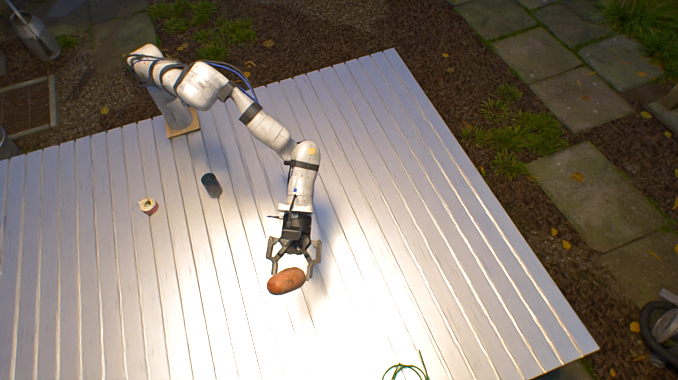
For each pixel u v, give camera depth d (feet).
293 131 5.045
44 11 11.024
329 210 4.432
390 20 10.214
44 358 3.759
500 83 8.905
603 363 5.911
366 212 4.398
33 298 4.065
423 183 4.559
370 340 3.704
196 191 4.642
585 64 9.071
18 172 4.899
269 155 4.865
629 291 6.424
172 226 4.417
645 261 6.665
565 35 9.602
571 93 8.647
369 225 4.315
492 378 3.498
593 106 8.431
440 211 4.364
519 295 3.897
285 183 4.691
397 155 4.814
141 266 4.189
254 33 10.178
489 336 3.677
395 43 9.754
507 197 7.407
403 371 3.557
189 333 3.812
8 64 9.960
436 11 10.315
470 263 4.044
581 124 8.200
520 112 8.447
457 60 9.348
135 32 10.405
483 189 4.483
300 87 5.441
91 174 4.837
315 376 3.568
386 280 3.991
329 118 5.130
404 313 3.816
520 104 8.562
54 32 10.535
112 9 10.953
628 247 6.804
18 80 9.646
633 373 5.830
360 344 3.689
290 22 10.355
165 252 4.259
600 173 7.577
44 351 3.792
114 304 3.992
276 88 5.452
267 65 9.554
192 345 3.754
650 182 7.438
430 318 3.782
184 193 4.635
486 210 4.378
